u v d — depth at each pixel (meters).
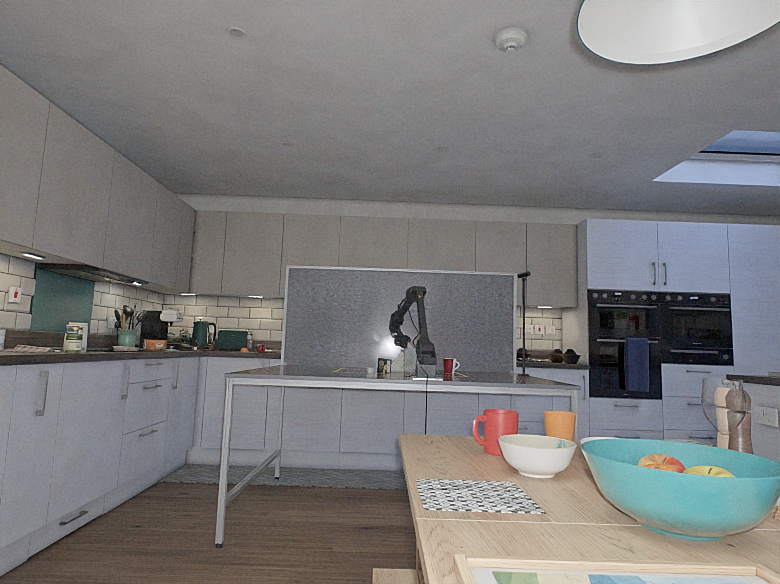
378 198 4.739
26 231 2.322
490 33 2.222
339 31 2.245
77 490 2.439
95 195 2.862
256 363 4.027
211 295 4.668
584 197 4.491
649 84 2.592
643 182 4.051
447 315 3.820
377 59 2.453
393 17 2.137
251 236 4.366
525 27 2.173
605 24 0.932
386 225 4.395
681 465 0.736
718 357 4.084
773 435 2.430
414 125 3.164
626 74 2.508
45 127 2.425
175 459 3.771
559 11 2.064
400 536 2.631
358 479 3.714
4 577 2.037
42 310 3.013
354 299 3.837
